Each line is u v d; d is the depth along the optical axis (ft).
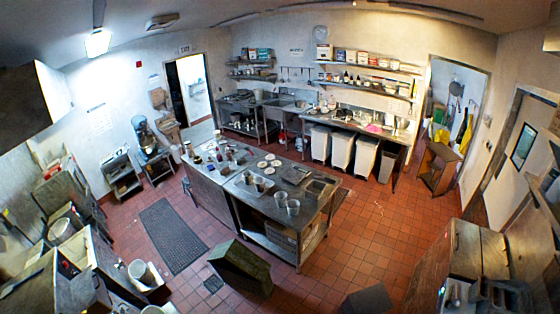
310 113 10.450
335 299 4.986
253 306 4.959
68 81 5.366
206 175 6.304
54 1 1.030
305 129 13.825
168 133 11.208
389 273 5.410
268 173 6.170
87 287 1.350
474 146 6.710
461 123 9.619
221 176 6.224
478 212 5.036
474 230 3.077
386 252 6.219
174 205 9.138
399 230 6.980
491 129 4.905
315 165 11.633
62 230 3.205
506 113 3.645
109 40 5.444
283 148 13.552
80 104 6.440
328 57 9.581
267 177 6.072
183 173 11.616
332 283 5.537
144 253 6.384
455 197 7.775
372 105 10.022
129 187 9.422
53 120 2.479
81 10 1.886
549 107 1.543
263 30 11.836
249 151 7.350
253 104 12.685
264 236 6.650
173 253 6.610
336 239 7.165
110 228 7.244
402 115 9.106
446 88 14.601
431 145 8.095
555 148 1.075
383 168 9.202
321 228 6.791
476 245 2.704
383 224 7.433
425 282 3.438
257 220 6.959
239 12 8.621
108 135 8.542
